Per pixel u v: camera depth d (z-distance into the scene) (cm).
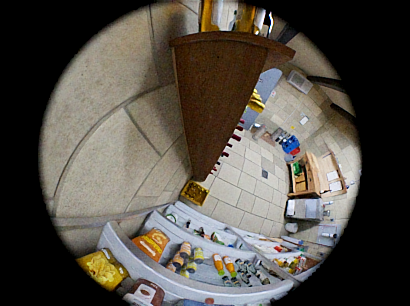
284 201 113.5
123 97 9.4
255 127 224.1
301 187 88.6
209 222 95.3
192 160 76.2
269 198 122.8
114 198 15.6
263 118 198.2
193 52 8.9
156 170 36.6
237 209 117.4
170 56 10.4
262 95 115.0
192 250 28.9
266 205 115.8
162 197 57.9
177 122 34.5
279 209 105.9
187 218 68.4
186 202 123.4
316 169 60.7
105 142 10.1
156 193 45.7
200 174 107.8
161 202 60.1
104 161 11.0
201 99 21.6
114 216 13.4
